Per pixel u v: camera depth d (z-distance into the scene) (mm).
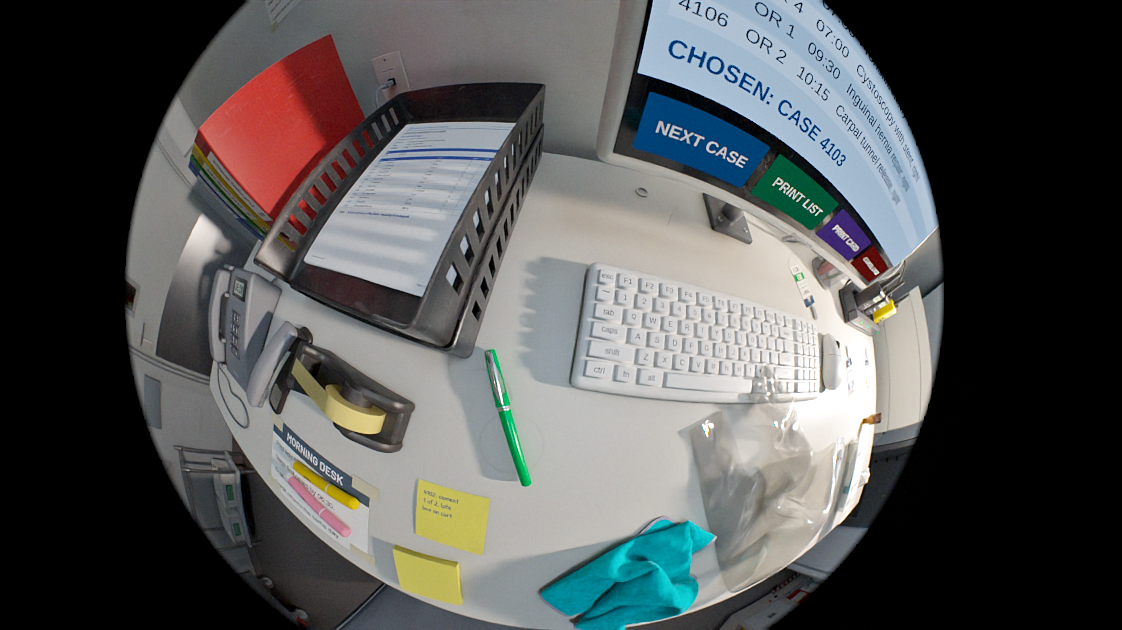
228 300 193
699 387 195
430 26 186
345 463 173
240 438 143
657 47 80
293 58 98
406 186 238
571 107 305
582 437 199
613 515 162
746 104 84
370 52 210
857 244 96
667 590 74
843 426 137
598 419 206
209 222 443
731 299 235
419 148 272
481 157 254
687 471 175
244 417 163
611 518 160
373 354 229
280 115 137
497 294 260
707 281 267
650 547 127
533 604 107
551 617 94
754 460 165
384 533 140
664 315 230
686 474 173
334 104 222
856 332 212
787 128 78
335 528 118
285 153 175
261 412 177
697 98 100
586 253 281
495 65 255
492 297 258
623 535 149
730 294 259
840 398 165
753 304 231
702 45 65
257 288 207
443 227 209
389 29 176
